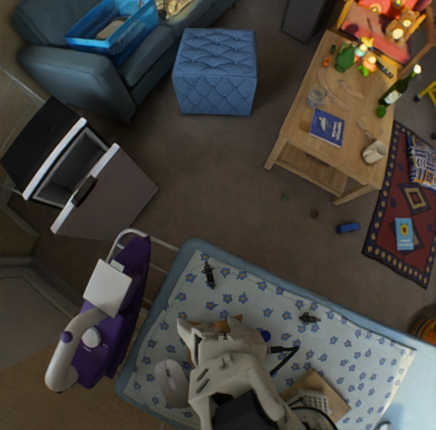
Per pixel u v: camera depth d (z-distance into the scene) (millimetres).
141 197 1165
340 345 326
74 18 881
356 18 1088
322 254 1222
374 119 908
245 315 339
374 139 859
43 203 789
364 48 878
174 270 353
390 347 322
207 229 1248
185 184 1296
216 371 141
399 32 964
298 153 1177
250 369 128
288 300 343
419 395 298
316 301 344
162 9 1031
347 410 287
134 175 959
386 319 1140
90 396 412
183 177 1304
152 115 1388
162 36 1035
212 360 159
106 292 284
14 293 854
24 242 1113
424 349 318
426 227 1245
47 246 1222
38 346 668
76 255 1214
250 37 1047
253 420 90
